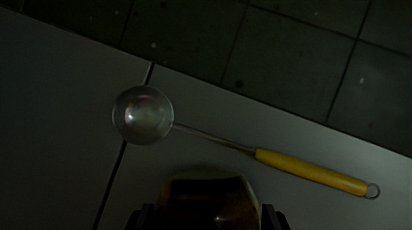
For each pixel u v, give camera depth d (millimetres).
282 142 293
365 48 914
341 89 925
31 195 317
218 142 285
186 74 297
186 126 288
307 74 931
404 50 905
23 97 311
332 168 291
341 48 920
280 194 296
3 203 319
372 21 908
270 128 293
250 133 295
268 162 279
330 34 920
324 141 290
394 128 919
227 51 946
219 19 943
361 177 289
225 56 947
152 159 304
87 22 976
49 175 314
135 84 302
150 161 305
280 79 938
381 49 910
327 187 292
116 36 971
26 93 311
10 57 310
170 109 291
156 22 959
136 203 308
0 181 318
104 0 968
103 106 305
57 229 316
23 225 319
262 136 294
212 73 953
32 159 314
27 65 309
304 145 292
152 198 306
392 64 910
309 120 290
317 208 294
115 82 303
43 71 308
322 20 919
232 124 296
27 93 311
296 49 930
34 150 314
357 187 276
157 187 305
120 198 309
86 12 975
